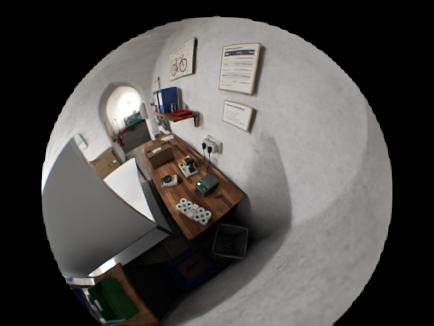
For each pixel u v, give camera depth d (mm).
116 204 354
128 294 243
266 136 495
